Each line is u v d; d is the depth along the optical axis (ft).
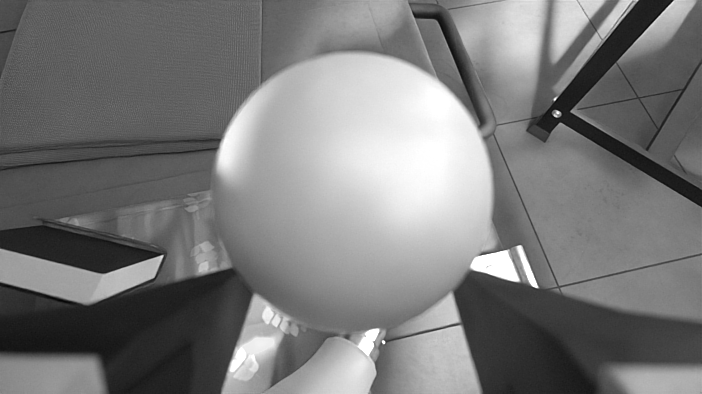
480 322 0.250
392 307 0.209
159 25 1.067
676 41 3.362
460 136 0.208
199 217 0.856
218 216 0.228
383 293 0.199
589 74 2.334
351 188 0.182
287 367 0.734
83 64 1.014
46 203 0.874
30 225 0.853
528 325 0.180
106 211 0.863
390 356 0.745
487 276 0.278
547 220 2.719
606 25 3.439
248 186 0.199
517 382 0.192
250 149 0.202
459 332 0.761
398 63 0.228
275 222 0.192
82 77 0.997
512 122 3.042
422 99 0.205
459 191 0.199
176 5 1.097
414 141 0.190
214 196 0.233
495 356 0.223
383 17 1.100
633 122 3.036
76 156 0.914
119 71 1.005
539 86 3.178
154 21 1.073
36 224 0.854
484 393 0.242
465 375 0.731
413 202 0.186
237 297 0.282
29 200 0.882
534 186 2.823
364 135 0.186
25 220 0.858
